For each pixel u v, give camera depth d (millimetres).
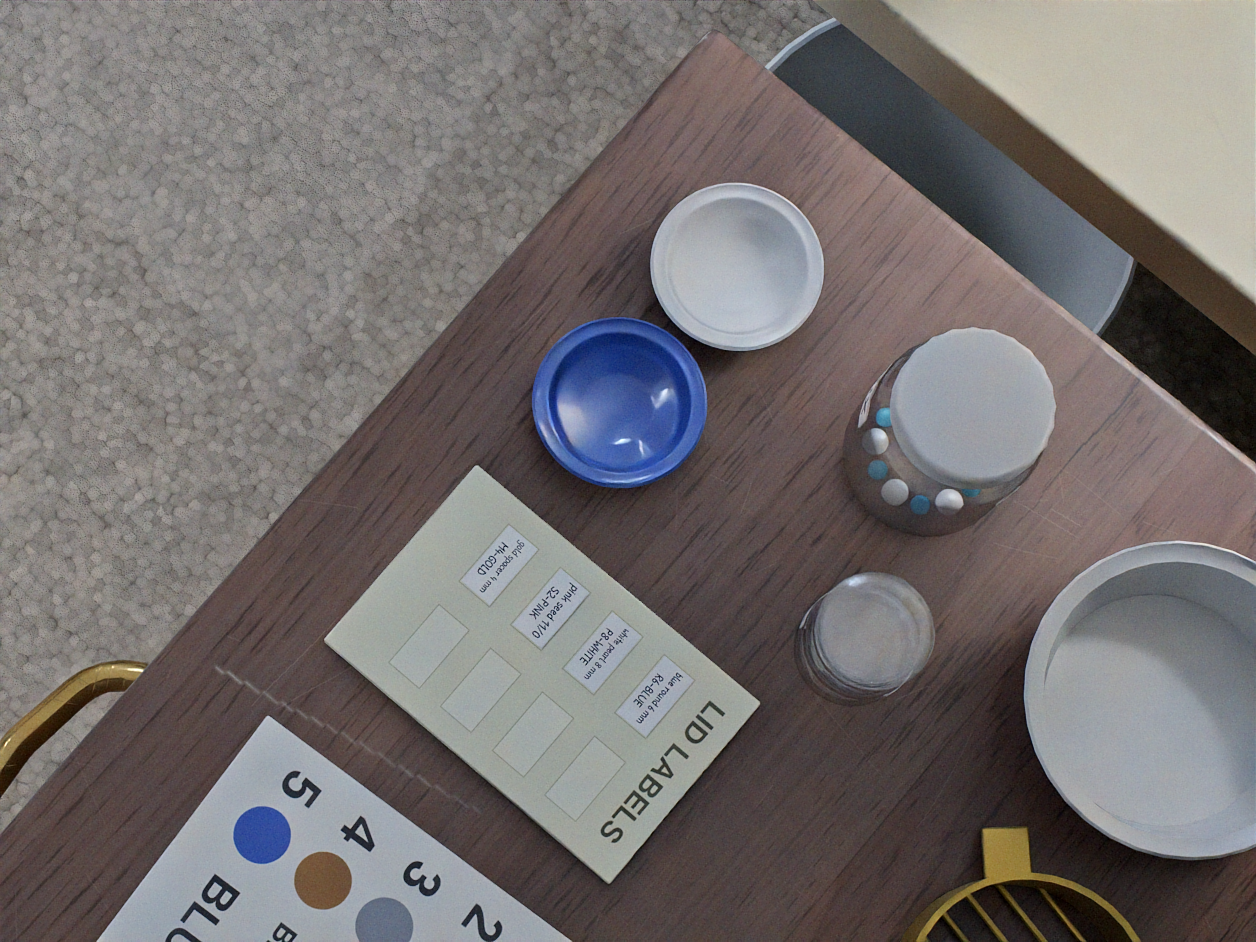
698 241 918
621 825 887
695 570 905
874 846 890
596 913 885
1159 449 914
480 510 904
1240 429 1756
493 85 1790
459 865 885
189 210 1772
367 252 1769
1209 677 898
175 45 1792
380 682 894
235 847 885
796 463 912
